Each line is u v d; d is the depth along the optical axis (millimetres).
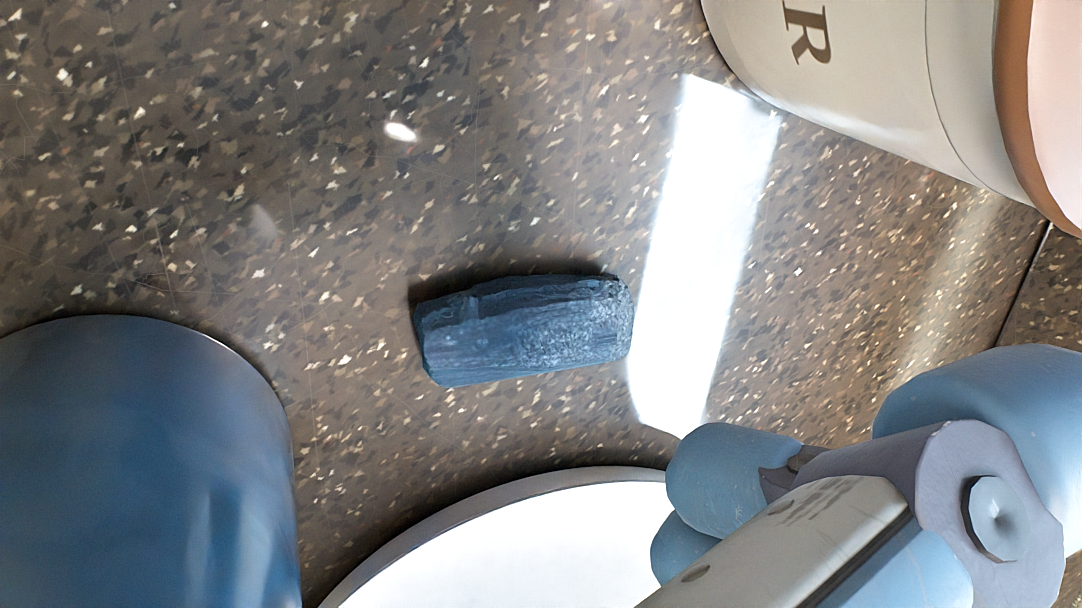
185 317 164
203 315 165
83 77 137
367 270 173
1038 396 55
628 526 217
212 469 127
